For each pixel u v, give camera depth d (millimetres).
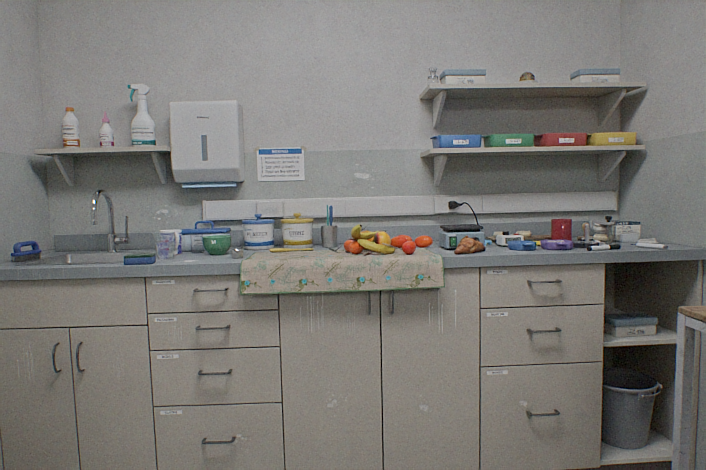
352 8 2223
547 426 1803
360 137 2268
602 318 1780
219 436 1758
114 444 1746
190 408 1747
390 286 1690
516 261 1739
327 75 2241
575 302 1772
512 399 1790
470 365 1774
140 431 1746
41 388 1721
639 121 2160
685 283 1869
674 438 1335
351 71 2244
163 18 2195
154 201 2254
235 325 1731
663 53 1986
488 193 2310
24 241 2048
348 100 2253
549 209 2296
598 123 2305
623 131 2282
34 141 2136
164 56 2207
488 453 1802
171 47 2205
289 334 1740
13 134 1991
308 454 1776
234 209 2241
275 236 2267
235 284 1720
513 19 2254
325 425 1770
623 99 2273
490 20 2250
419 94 2263
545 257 1742
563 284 1765
